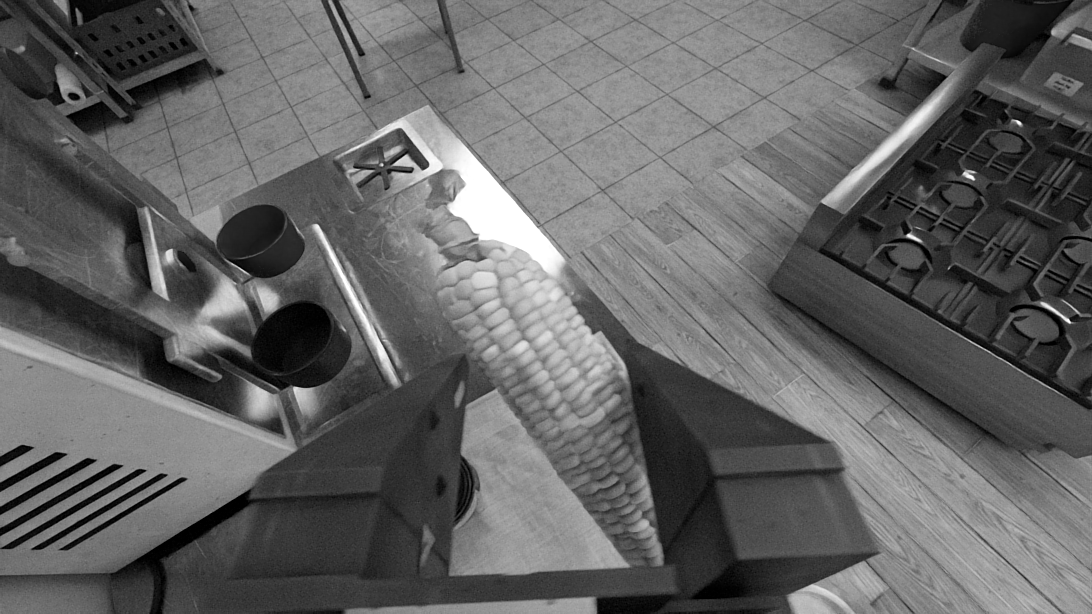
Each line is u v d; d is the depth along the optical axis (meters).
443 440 0.134
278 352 0.493
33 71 0.360
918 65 1.954
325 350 0.450
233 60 2.573
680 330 1.431
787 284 1.382
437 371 0.151
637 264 1.576
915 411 1.235
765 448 0.086
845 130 1.801
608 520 0.169
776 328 1.401
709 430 0.094
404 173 0.801
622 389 0.168
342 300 0.594
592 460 0.162
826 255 1.205
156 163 2.155
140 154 2.205
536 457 0.493
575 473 0.165
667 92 2.035
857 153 1.733
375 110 2.191
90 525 0.391
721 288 1.492
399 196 0.724
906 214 1.232
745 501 0.081
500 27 2.460
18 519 0.341
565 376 0.158
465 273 0.159
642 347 0.166
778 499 0.081
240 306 0.568
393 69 2.358
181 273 0.427
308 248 0.647
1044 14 1.520
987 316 1.062
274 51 2.578
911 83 1.901
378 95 2.253
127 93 2.508
